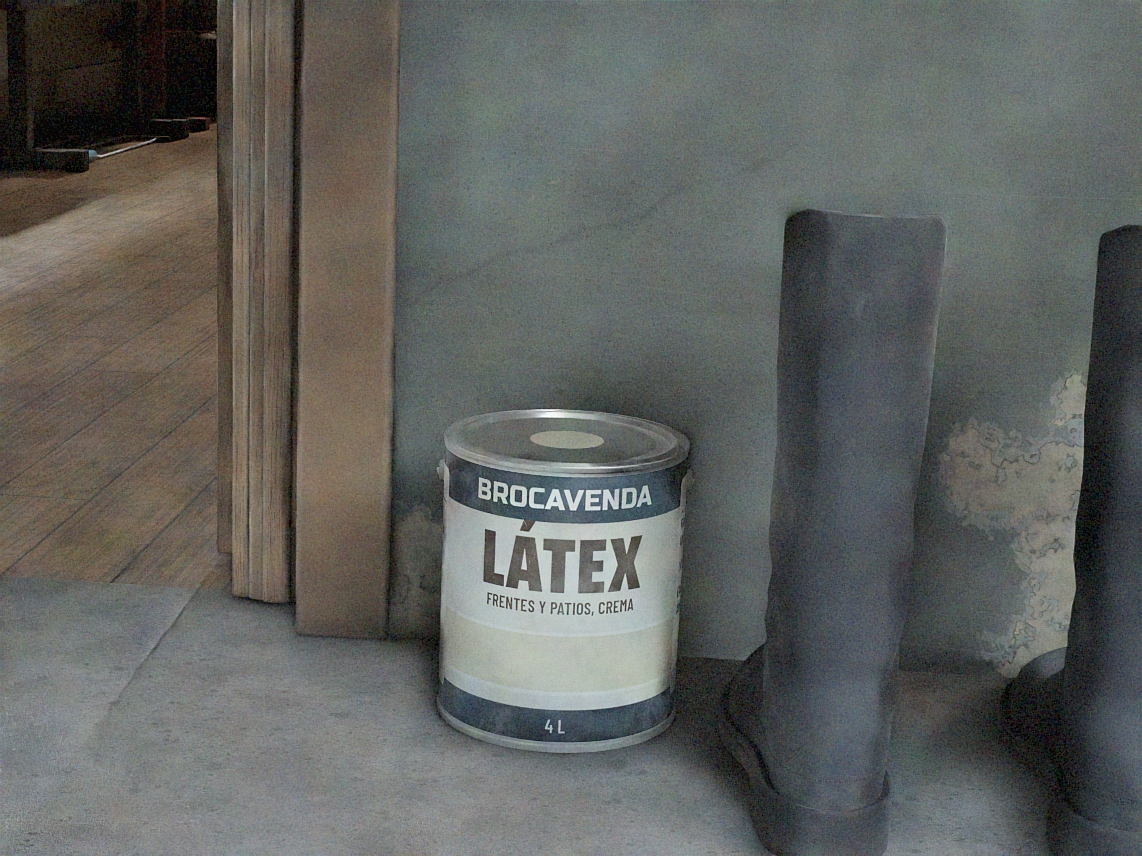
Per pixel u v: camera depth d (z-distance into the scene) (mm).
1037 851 1177
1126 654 1102
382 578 1469
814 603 1111
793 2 1365
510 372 1440
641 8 1374
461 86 1396
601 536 1262
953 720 1375
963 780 1275
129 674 1396
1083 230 1384
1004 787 1266
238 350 1521
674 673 1345
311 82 1390
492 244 1420
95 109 5193
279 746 1283
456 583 1305
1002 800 1247
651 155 1396
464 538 1291
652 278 1416
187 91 6063
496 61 1390
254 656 1441
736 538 1455
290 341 1507
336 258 1417
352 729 1316
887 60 1368
